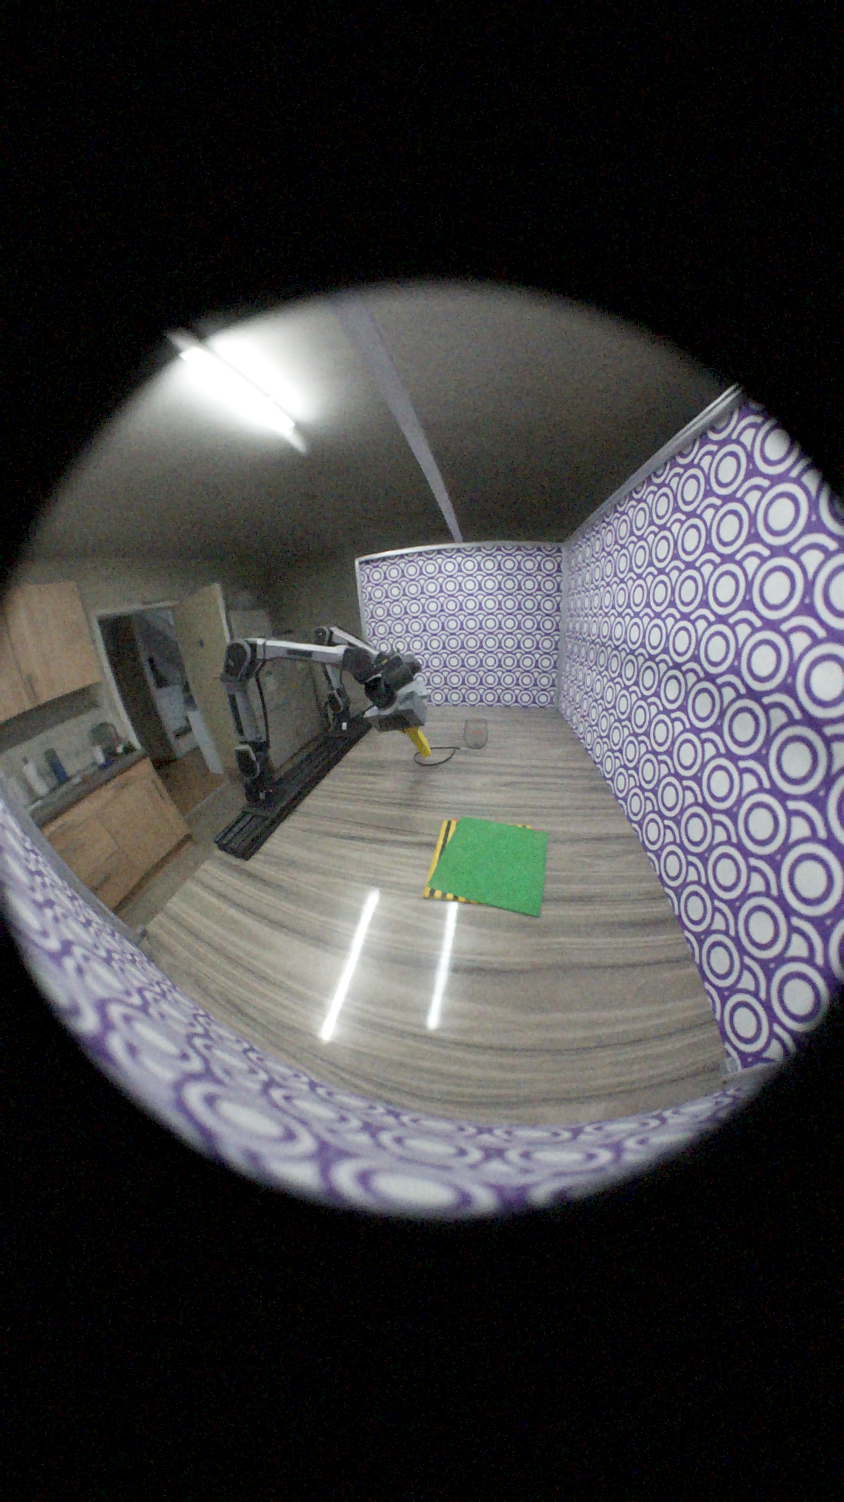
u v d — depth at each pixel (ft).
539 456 3.305
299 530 6.085
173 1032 0.287
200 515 3.441
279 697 8.583
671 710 1.334
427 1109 0.490
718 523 0.660
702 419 0.400
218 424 1.471
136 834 3.550
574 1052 0.623
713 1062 0.362
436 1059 0.673
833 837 0.307
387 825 2.032
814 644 0.375
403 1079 0.597
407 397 0.678
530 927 1.210
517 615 3.757
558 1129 0.339
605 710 2.384
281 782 2.416
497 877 1.515
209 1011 0.693
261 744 2.006
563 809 2.056
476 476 4.274
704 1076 0.333
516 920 1.259
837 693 0.314
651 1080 0.420
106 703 3.716
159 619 8.227
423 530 7.804
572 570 3.009
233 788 7.697
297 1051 0.647
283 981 0.932
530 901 1.336
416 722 2.111
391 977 1.012
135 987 0.352
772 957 0.401
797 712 0.483
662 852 1.322
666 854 1.277
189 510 3.078
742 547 0.579
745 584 0.630
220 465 2.287
